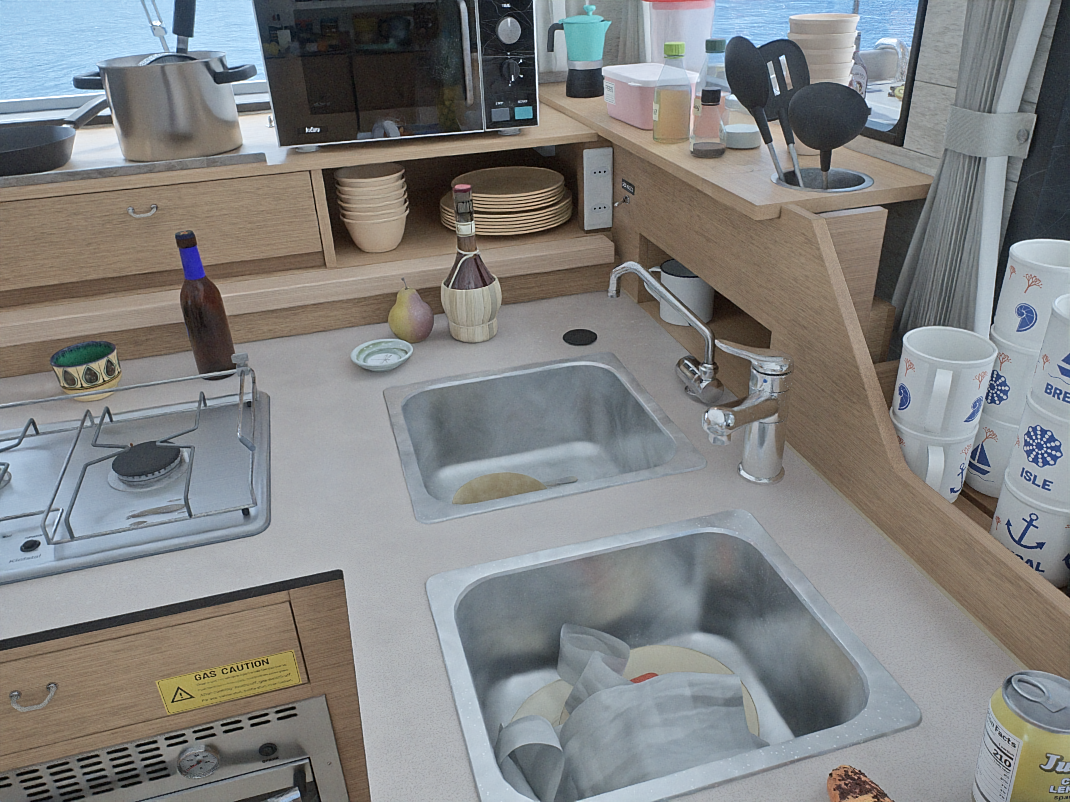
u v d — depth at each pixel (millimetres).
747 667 917
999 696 564
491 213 1542
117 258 1324
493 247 1491
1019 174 925
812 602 799
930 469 838
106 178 1279
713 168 1130
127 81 1301
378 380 1255
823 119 882
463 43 1304
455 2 1305
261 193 1339
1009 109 895
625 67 1464
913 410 854
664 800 624
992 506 903
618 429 1257
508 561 870
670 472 1003
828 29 1081
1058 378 701
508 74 1358
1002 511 790
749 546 890
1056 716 541
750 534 894
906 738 665
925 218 1037
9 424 1180
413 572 865
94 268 1321
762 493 963
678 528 907
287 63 1296
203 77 1337
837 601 803
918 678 717
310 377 1273
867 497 905
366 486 1008
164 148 1349
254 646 909
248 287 1359
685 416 1124
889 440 863
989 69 890
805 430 1005
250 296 1345
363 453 1074
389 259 1454
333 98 1343
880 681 712
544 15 1757
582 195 1516
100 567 893
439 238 1547
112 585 867
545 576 874
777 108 1108
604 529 916
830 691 775
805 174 1105
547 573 873
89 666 862
